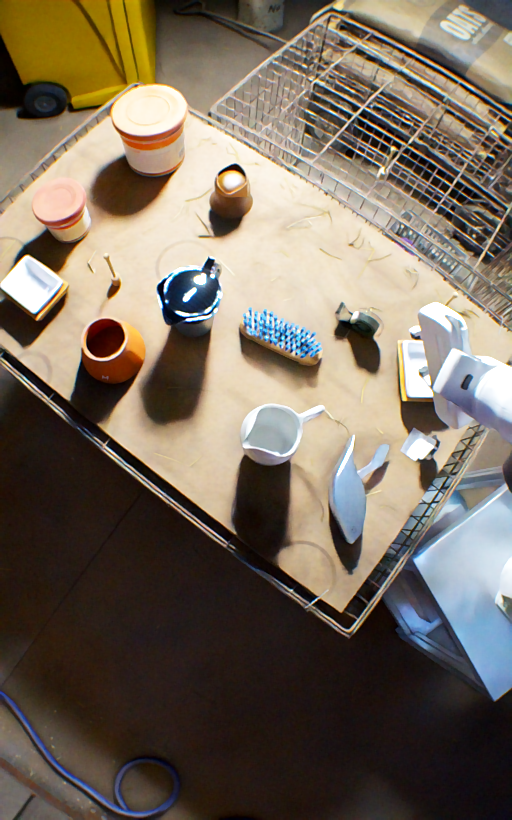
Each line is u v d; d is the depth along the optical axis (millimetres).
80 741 1513
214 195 966
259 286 963
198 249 968
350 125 1716
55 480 1653
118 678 1561
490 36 1213
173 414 913
